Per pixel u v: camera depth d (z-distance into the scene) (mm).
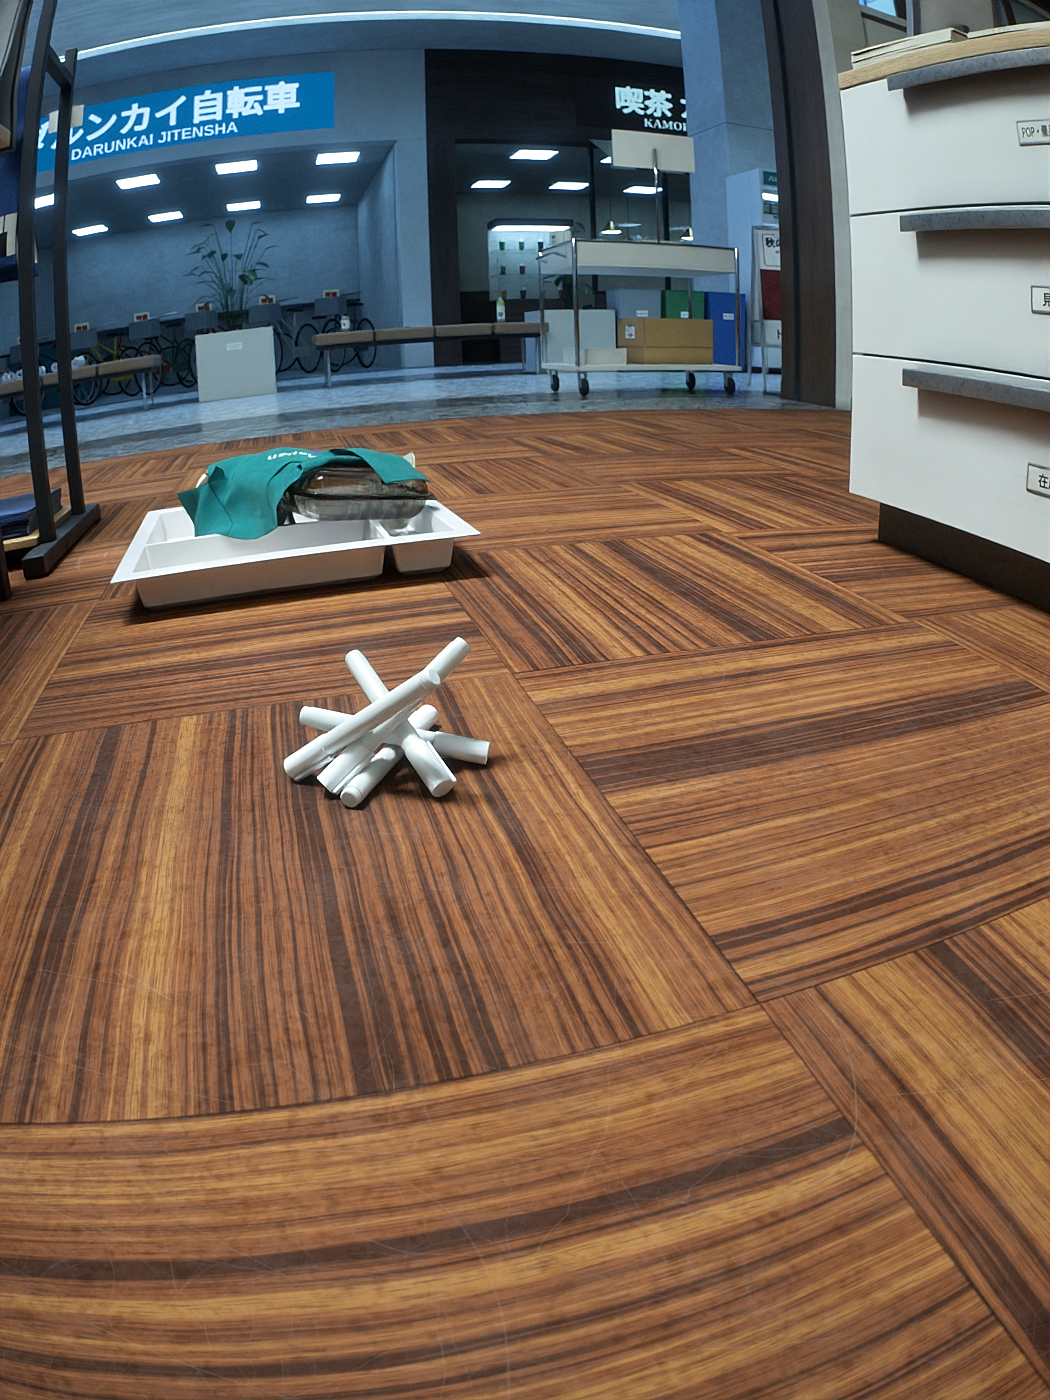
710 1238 270
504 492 1654
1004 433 888
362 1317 241
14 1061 344
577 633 888
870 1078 337
